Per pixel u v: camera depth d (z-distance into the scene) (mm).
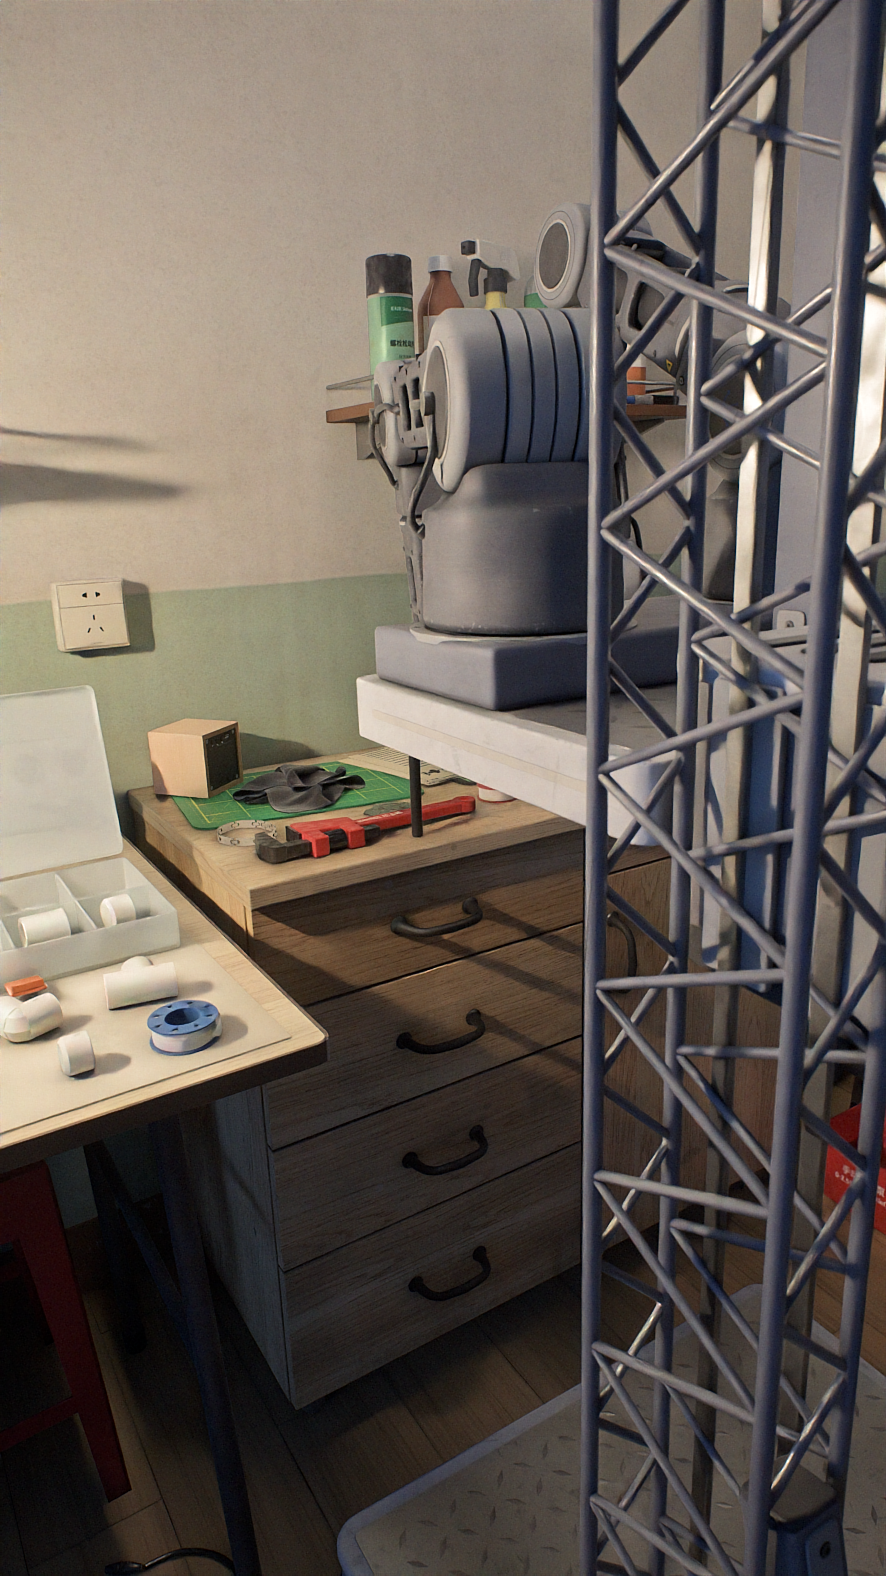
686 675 453
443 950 1179
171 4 1203
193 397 1316
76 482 1264
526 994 1264
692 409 423
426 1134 1228
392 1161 1209
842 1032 424
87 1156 1310
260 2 1254
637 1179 467
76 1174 1470
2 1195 1072
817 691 330
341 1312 1219
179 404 1309
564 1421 1077
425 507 1046
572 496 654
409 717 705
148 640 1355
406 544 1097
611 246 378
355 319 1408
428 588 694
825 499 315
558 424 639
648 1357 1154
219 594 1392
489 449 641
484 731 625
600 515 407
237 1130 1217
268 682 1459
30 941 908
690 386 422
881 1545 942
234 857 1105
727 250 1726
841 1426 450
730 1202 413
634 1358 495
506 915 1218
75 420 1248
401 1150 1213
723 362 803
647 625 704
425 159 1410
